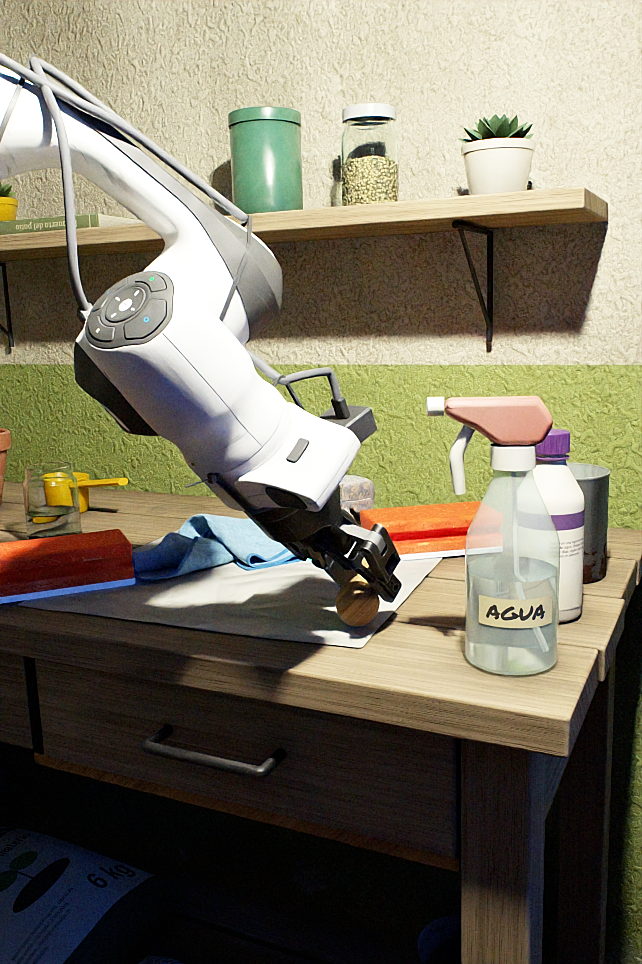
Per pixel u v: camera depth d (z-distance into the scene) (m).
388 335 1.177
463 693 0.632
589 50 1.007
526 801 0.647
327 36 1.136
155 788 0.812
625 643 1.117
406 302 1.157
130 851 1.573
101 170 0.641
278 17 1.160
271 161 1.064
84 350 0.653
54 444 1.469
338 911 1.396
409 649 0.716
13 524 1.192
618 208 1.025
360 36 1.117
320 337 1.221
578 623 0.764
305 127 1.172
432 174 1.111
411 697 0.639
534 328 1.092
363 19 1.112
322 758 0.716
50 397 1.453
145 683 0.783
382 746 0.689
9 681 0.870
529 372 1.105
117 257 1.343
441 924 1.098
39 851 1.334
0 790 1.694
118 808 1.565
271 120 1.056
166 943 1.291
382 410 1.201
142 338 0.561
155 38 1.244
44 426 1.471
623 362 1.055
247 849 1.453
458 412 0.644
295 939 1.292
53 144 0.619
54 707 0.839
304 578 0.906
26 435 1.492
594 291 1.054
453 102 1.083
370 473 1.227
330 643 0.729
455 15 1.063
